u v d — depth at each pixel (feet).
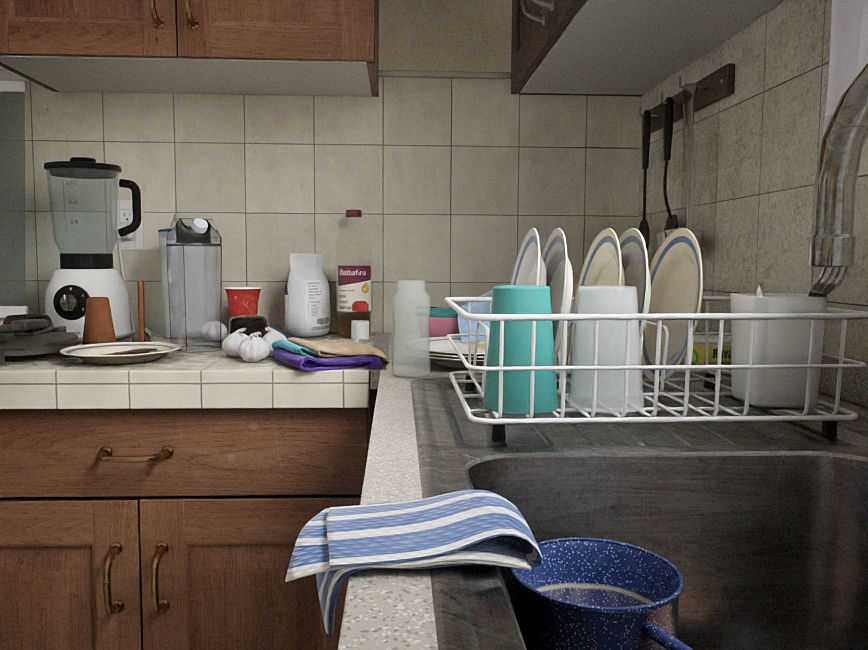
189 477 3.851
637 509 2.153
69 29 4.476
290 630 3.947
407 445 2.253
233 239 5.623
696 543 2.163
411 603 1.218
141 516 3.855
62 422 3.796
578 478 2.143
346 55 4.564
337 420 3.863
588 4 3.637
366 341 5.096
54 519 3.836
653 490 2.154
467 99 5.620
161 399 3.729
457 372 3.264
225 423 3.836
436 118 5.621
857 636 2.104
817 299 2.404
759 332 2.423
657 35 4.132
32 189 5.524
